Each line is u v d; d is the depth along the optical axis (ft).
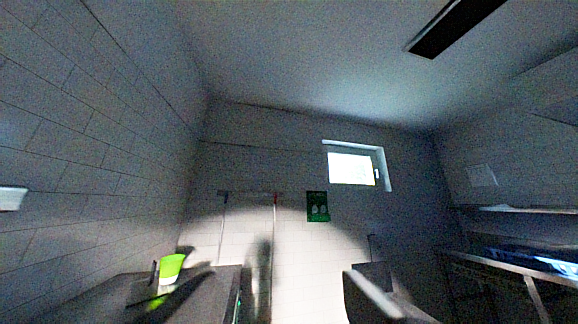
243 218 4.609
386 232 5.716
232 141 5.233
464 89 4.890
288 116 6.137
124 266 2.326
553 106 3.409
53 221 1.440
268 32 3.338
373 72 4.311
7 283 1.194
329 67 4.174
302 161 5.696
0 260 1.150
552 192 4.762
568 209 4.246
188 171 4.292
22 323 1.294
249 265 4.292
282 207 5.004
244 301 4.025
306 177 5.544
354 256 5.135
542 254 4.342
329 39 3.461
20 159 1.205
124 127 2.117
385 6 2.869
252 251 4.412
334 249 5.033
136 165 2.390
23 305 1.291
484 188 6.168
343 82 4.683
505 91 4.948
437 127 7.309
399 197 6.360
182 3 2.871
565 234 4.511
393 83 4.692
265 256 4.459
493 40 3.429
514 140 5.548
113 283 1.869
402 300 4.748
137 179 2.436
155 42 2.572
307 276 4.587
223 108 5.512
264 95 5.306
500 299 5.554
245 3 2.857
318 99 5.467
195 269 2.287
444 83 4.662
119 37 1.933
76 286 1.685
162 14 2.684
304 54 3.820
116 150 2.026
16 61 1.145
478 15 2.875
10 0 1.095
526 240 5.124
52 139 1.384
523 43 3.483
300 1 2.816
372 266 5.168
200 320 0.208
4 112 1.111
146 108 2.497
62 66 1.409
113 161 1.997
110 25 1.809
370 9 2.917
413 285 5.367
